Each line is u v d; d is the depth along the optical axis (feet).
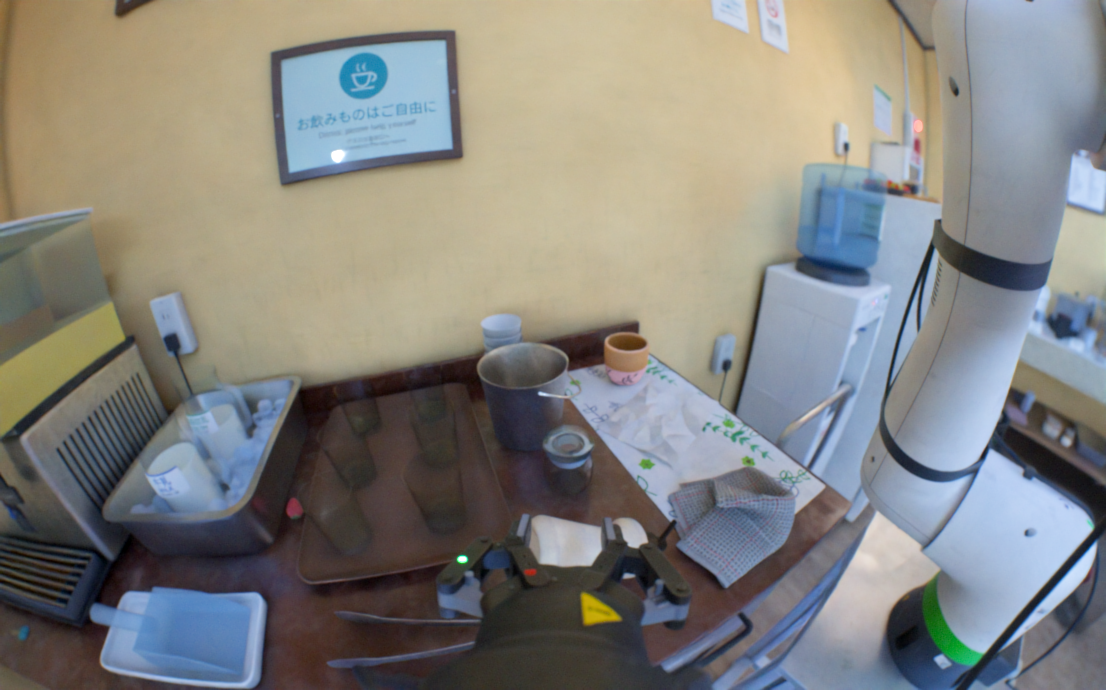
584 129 2.126
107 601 0.510
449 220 2.054
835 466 3.309
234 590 0.837
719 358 3.245
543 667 0.211
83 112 0.849
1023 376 2.862
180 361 1.662
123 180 1.164
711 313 3.112
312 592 0.925
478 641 0.328
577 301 2.552
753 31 2.237
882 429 0.785
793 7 2.265
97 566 0.566
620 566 0.605
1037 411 2.247
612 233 2.460
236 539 0.953
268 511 1.122
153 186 1.280
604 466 1.575
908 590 0.712
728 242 2.896
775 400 3.136
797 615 1.485
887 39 2.979
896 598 0.714
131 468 0.943
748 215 2.885
